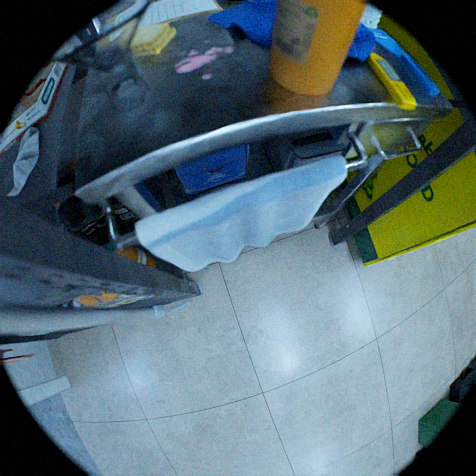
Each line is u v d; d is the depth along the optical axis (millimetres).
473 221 336
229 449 864
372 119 249
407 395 896
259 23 236
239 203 258
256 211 289
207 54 233
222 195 254
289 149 601
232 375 945
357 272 1033
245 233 405
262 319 994
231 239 360
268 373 947
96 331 970
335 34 131
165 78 224
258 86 220
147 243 256
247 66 227
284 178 259
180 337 976
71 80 304
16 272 132
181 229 261
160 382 932
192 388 930
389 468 784
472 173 297
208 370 948
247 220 334
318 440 868
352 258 1045
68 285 230
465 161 307
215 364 954
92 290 283
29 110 240
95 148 206
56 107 288
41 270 155
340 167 262
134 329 978
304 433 880
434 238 490
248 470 834
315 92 210
